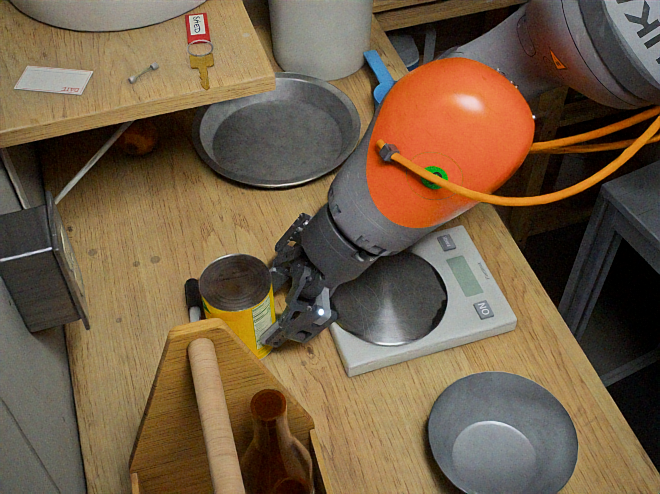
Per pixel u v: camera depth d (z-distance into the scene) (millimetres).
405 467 827
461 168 675
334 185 772
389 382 890
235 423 685
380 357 881
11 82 754
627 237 1176
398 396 879
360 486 814
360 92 1206
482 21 1905
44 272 679
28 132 720
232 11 823
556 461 798
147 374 900
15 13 825
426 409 869
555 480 776
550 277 2118
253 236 1027
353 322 903
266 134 1148
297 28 1154
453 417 835
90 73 759
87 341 928
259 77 756
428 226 741
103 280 984
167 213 1054
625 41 589
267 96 1191
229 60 772
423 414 865
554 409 815
